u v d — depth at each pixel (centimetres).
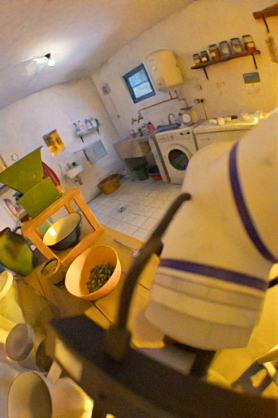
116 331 6.1
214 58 134.7
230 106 175.2
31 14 56.3
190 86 191.0
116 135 357.5
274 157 5.9
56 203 56.0
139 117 278.3
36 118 235.6
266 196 6.6
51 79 207.6
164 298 10.2
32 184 53.7
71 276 46.3
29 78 161.3
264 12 60.5
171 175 258.1
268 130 6.4
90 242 66.6
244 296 8.2
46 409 12.5
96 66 247.4
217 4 87.7
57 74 201.2
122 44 190.1
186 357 7.9
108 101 306.7
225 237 9.8
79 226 68.8
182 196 11.5
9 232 58.6
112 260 50.5
